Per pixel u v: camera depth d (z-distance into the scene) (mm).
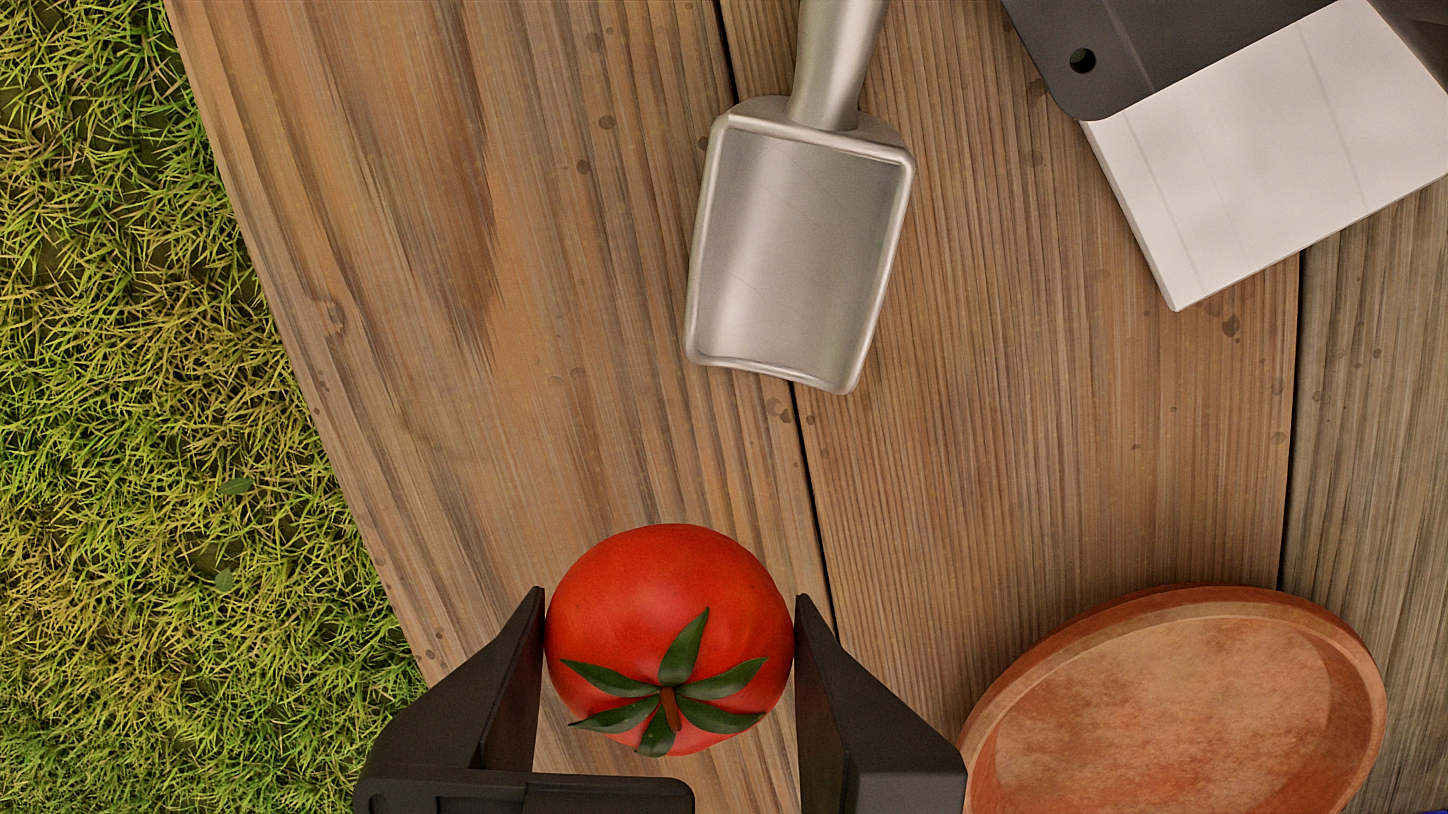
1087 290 304
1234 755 380
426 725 213
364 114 293
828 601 366
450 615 377
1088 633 333
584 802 195
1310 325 304
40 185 1112
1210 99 264
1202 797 392
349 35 283
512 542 359
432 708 219
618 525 353
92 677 1471
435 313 321
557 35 280
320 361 332
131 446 1248
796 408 342
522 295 316
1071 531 343
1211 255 284
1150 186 277
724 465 339
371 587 1304
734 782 408
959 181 292
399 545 364
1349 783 361
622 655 254
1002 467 333
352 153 299
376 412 339
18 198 1128
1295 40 255
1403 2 133
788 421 331
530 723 258
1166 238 283
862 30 249
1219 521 338
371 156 299
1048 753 383
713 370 324
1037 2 248
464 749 206
